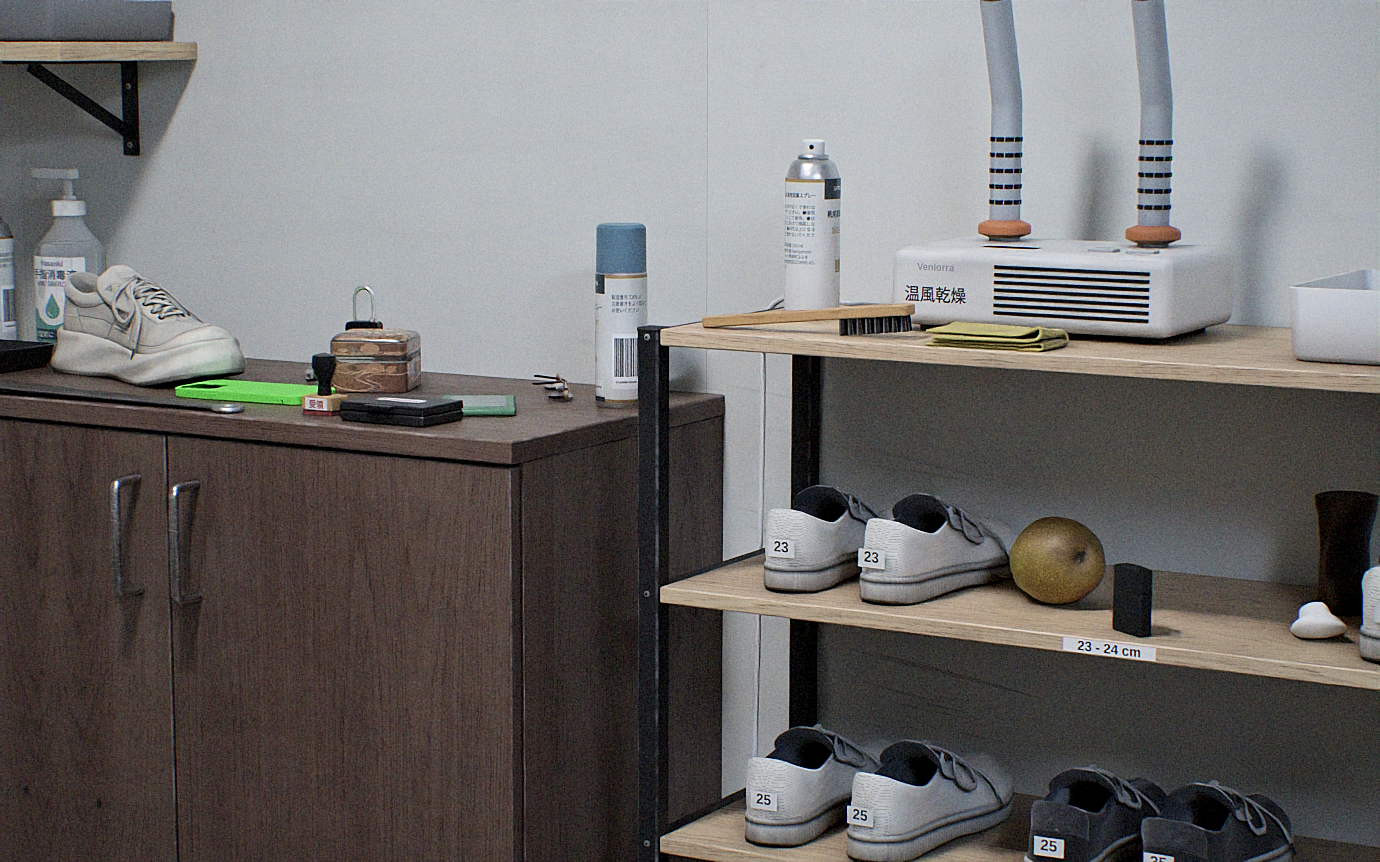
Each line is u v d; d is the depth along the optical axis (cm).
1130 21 250.1
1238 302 248.4
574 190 283.1
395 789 257.0
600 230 265.0
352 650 257.4
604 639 261.3
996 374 261.5
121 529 266.4
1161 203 238.4
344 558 256.5
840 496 248.2
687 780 277.1
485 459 246.2
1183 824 227.1
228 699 266.1
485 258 289.9
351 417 256.7
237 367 281.9
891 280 265.9
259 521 261.1
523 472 247.1
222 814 268.4
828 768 250.9
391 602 254.3
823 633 274.9
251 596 262.9
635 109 278.1
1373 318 215.6
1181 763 257.0
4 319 316.6
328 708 259.8
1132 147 251.6
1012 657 264.5
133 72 310.8
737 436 277.0
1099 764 261.3
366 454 253.7
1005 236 245.5
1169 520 254.5
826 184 249.3
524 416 260.6
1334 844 248.3
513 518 246.6
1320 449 246.2
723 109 272.9
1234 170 246.9
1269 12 243.4
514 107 285.5
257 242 305.3
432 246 293.2
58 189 319.4
